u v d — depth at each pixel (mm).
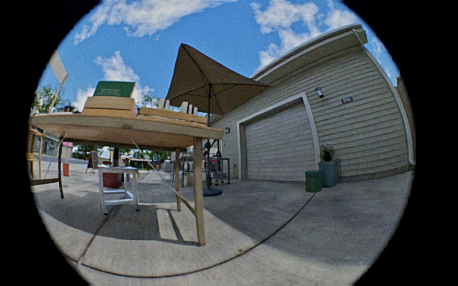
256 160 3597
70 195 367
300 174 2280
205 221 830
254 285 163
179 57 1256
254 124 3779
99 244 168
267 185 2379
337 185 1200
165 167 6949
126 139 719
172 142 899
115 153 843
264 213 933
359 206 367
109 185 1296
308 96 1943
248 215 932
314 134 1862
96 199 677
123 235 372
